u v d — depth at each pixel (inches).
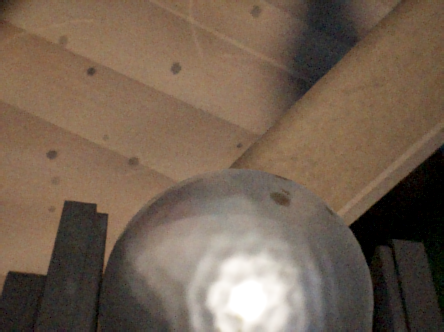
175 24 11.62
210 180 6.73
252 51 12.16
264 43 12.12
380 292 6.90
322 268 6.39
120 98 12.21
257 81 12.52
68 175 12.91
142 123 12.58
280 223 6.41
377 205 37.51
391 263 6.97
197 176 6.88
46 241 13.68
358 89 21.88
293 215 6.50
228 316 6.18
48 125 12.26
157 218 6.60
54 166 12.75
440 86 20.45
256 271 6.23
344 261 6.53
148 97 12.30
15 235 13.46
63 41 11.44
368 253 38.88
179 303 6.24
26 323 6.44
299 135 22.74
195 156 13.19
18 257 13.78
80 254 6.54
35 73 11.66
